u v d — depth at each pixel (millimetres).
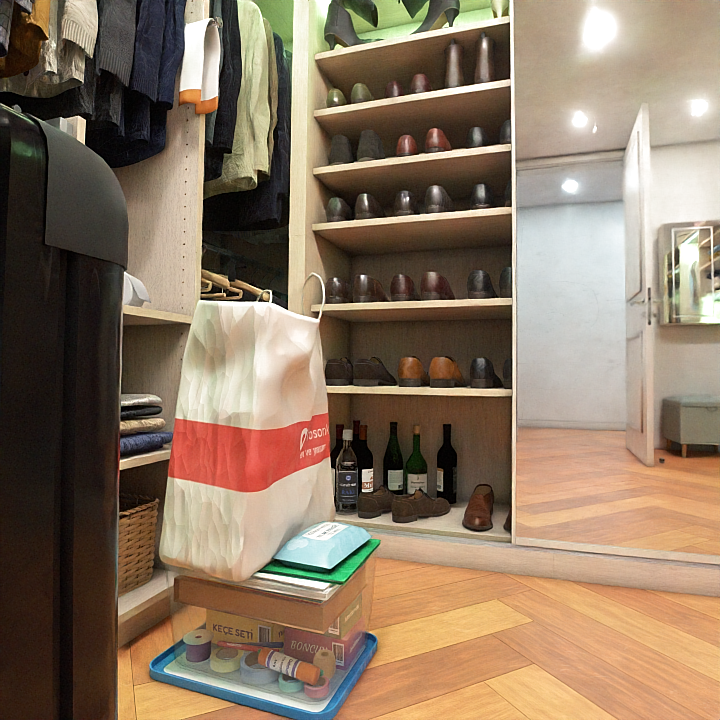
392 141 1978
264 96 1636
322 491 1187
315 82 1802
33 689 270
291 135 1750
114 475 330
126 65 1074
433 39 1675
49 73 1007
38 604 275
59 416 297
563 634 1128
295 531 1031
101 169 318
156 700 882
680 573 1339
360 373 1723
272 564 953
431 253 2055
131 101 1167
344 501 1759
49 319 283
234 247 2330
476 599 1307
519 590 1363
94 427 313
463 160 1650
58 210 287
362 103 1730
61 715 293
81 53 1008
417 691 921
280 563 959
